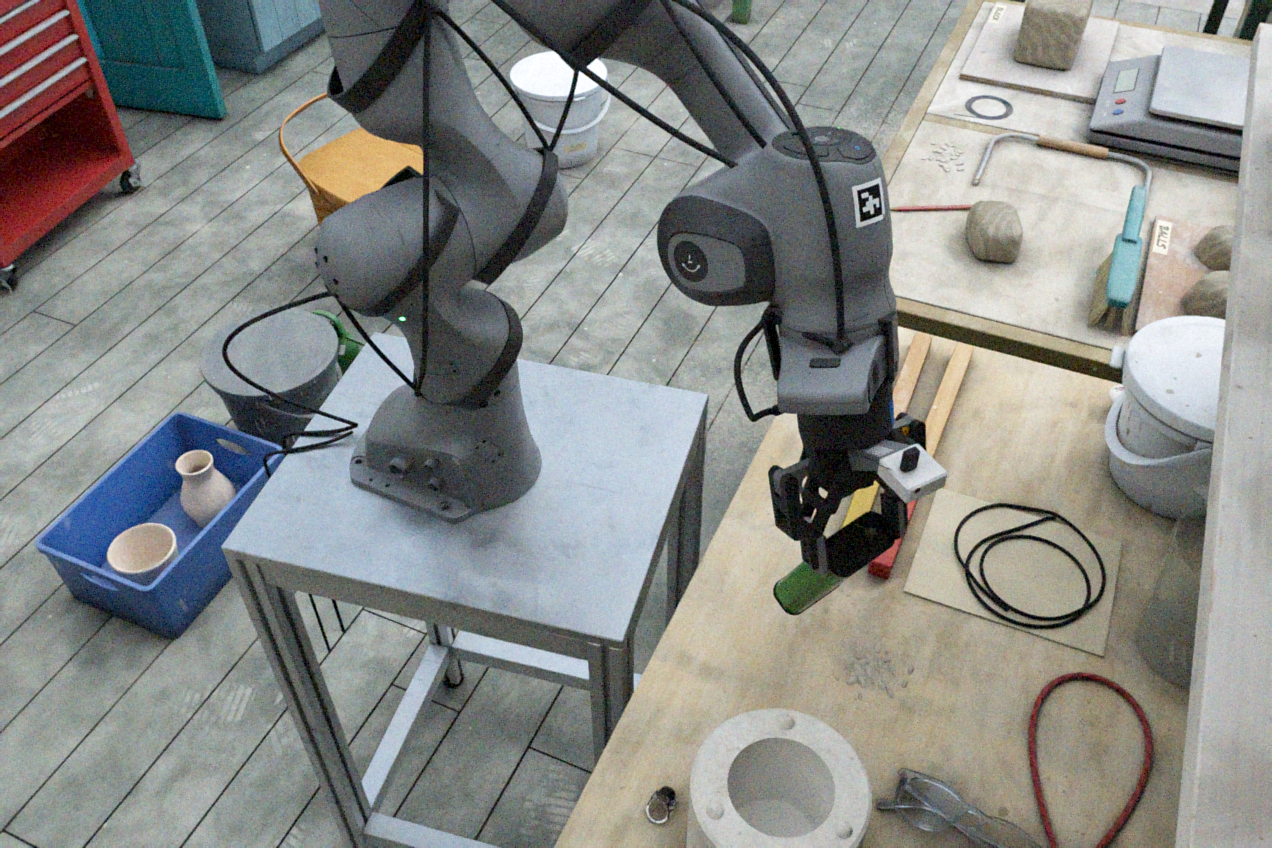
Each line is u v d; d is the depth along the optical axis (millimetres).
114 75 3479
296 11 3731
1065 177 1764
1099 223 1670
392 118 961
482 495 1233
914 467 793
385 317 1051
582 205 3155
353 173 2787
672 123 3493
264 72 3746
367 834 1668
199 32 3311
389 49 928
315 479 1283
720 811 815
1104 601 1098
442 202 1012
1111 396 1283
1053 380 1339
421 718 1840
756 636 1071
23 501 2339
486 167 1012
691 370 2639
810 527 876
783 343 806
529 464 1264
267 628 1315
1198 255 1584
